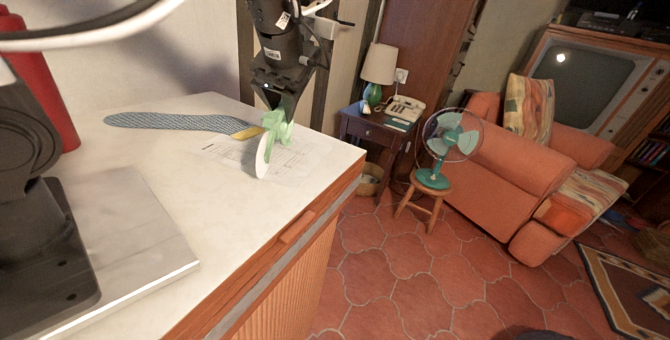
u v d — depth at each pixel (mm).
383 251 1392
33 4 400
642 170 2417
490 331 1115
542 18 2274
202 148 440
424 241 1512
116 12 101
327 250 664
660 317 1349
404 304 1147
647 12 1854
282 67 357
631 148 2015
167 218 286
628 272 1609
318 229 460
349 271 1240
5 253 199
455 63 1775
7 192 177
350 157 513
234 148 460
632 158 2282
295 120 1284
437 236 1571
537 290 1358
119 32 102
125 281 221
